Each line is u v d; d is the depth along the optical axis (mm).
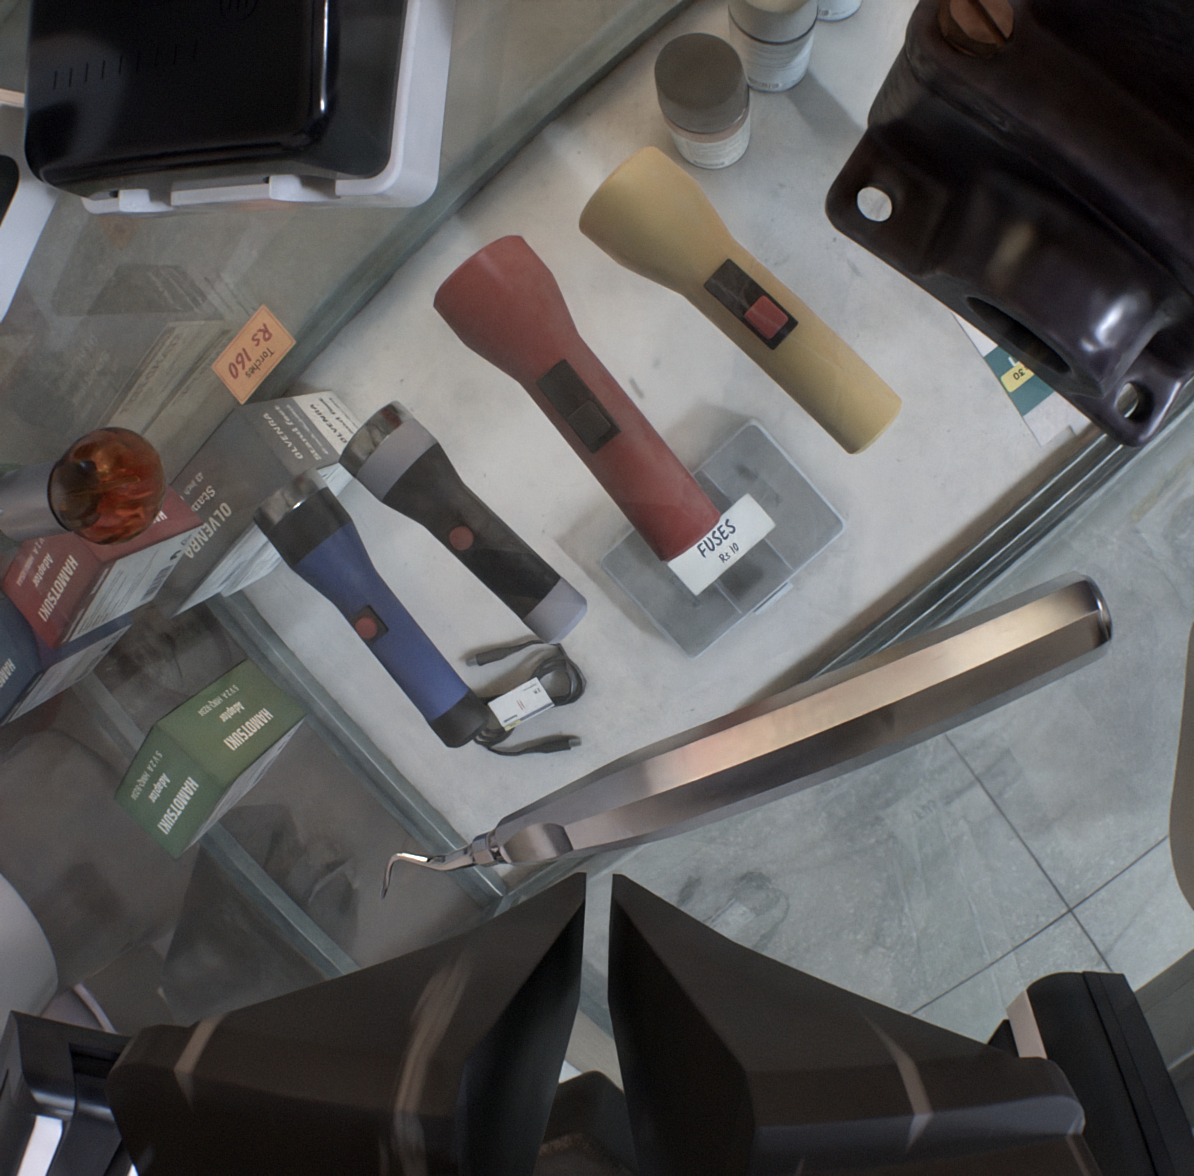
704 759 150
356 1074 58
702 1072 72
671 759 153
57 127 114
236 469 552
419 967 83
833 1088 58
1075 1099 54
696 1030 75
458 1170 57
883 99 112
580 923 116
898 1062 60
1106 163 81
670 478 377
